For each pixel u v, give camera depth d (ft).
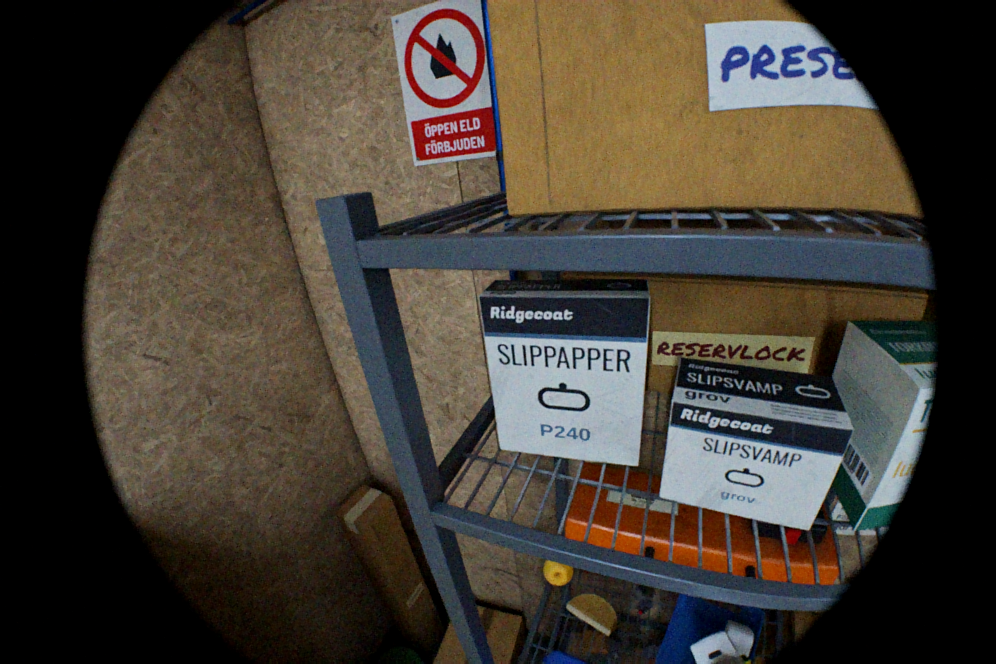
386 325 0.966
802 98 0.611
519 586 4.453
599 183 0.810
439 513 1.217
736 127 0.677
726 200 0.739
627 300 1.066
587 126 0.770
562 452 1.382
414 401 1.102
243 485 3.033
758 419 0.922
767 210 1.884
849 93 0.570
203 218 2.602
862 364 0.975
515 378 1.296
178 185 2.391
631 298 1.060
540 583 4.241
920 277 0.457
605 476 2.058
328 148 2.777
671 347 1.580
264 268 3.136
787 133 0.649
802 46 0.568
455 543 1.400
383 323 0.955
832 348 1.313
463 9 1.999
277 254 3.242
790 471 0.934
